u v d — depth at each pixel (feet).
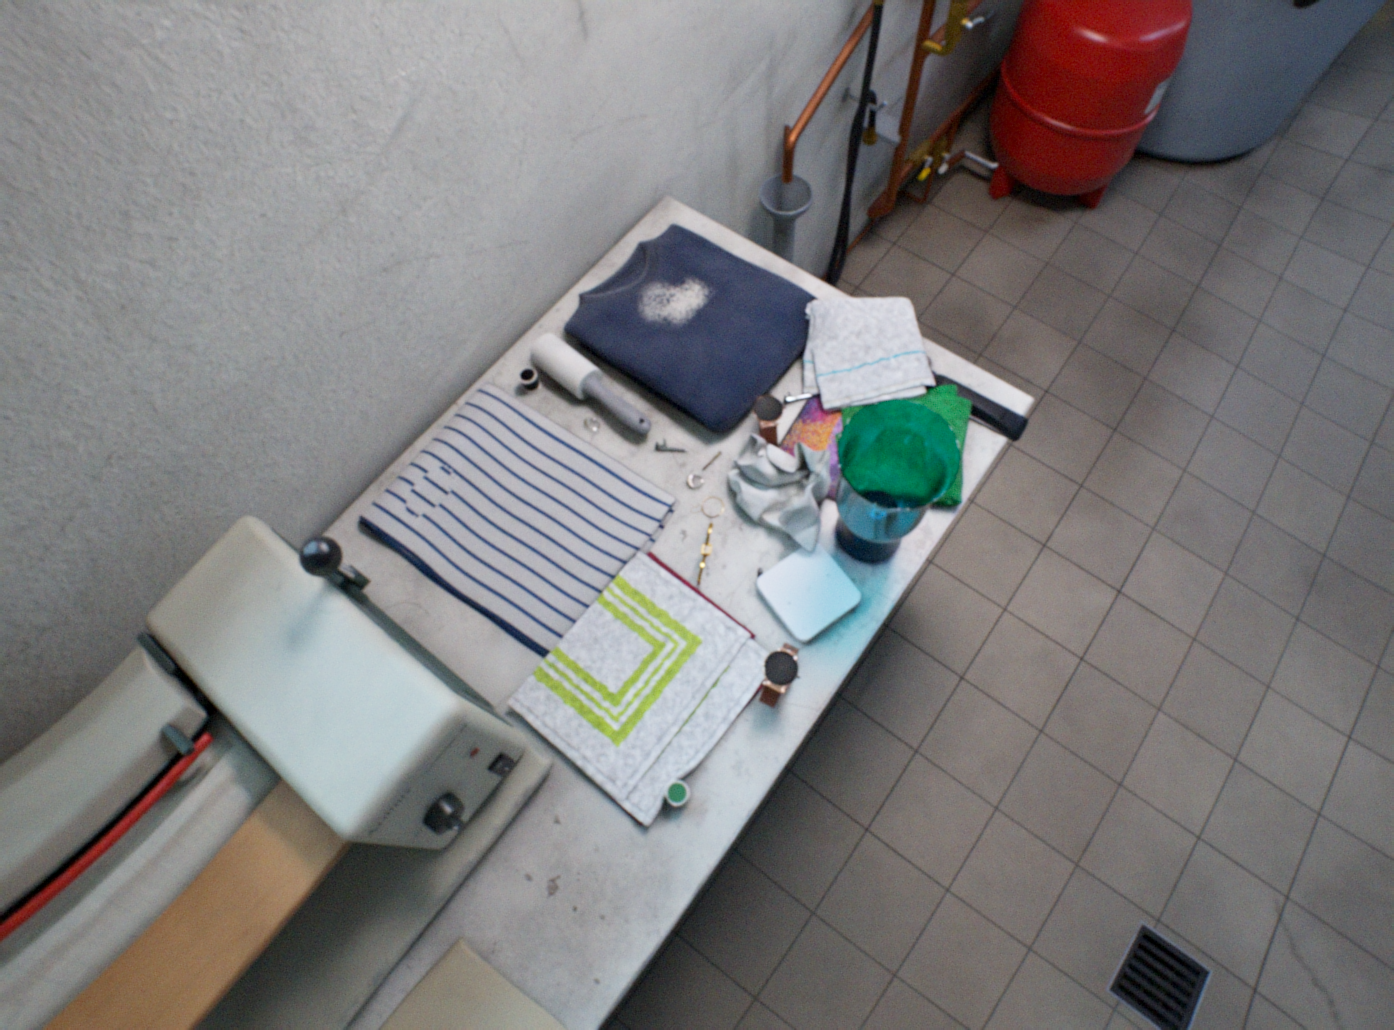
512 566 3.467
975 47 7.389
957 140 8.171
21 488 2.330
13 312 2.078
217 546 2.523
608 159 3.866
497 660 3.306
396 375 3.476
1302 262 7.413
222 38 2.112
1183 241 7.541
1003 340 7.087
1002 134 7.138
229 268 2.514
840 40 5.128
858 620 3.336
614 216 4.170
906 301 3.890
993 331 7.131
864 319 3.813
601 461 3.683
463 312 3.612
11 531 2.380
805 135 5.495
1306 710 5.627
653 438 3.740
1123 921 5.089
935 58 6.701
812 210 6.340
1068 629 5.957
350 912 2.782
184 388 2.611
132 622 2.938
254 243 2.543
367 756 2.228
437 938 2.859
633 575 3.375
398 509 3.553
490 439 3.738
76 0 1.891
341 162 2.653
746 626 3.338
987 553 6.233
